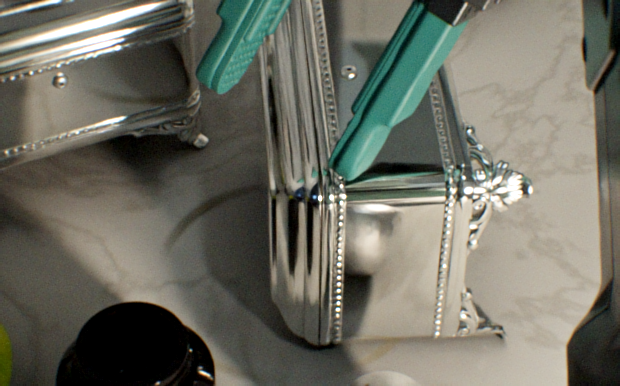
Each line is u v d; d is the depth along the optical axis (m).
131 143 0.794
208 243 0.750
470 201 0.642
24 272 0.738
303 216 0.645
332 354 0.706
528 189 0.637
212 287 0.732
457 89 0.821
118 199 0.769
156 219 0.760
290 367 0.702
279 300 0.695
